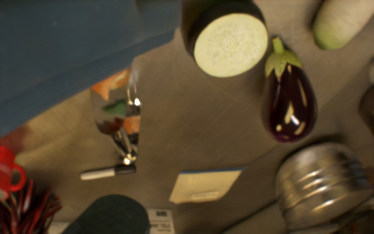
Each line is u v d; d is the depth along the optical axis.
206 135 0.554
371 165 0.960
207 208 0.933
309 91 0.373
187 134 0.541
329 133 0.645
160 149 0.569
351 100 0.542
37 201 0.639
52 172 0.583
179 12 0.060
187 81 0.424
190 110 0.482
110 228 0.101
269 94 0.393
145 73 0.398
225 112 0.503
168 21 0.056
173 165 0.634
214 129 0.542
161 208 0.860
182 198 0.736
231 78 0.434
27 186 0.624
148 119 0.484
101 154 0.552
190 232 1.182
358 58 0.436
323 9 0.323
